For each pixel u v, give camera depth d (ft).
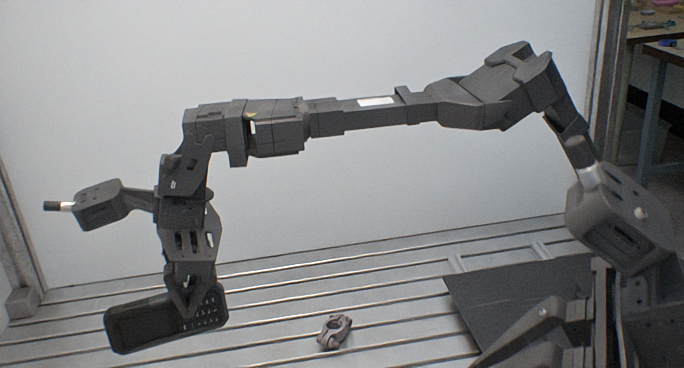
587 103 3.423
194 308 2.078
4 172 3.076
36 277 3.287
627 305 1.055
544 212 3.738
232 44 3.011
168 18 2.911
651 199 1.015
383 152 3.393
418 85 3.255
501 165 3.547
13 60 2.884
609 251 0.955
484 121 1.863
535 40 3.249
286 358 2.751
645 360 1.058
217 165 3.272
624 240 0.937
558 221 3.668
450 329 2.843
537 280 2.999
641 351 1.052
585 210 0.942
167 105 3.091
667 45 7.514
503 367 1.190
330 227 3.547
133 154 3.173
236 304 3.157
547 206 3.723
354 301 3.100
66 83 2.967
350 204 3.502
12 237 3.127
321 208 3.484
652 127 8.096
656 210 0.994
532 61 1.897
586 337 1.185
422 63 3.206
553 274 3.034
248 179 3.335
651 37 8.120
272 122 1.760
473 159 3.501
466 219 3.671
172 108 3.101
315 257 3.514
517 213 3.710
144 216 3.334
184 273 1.797
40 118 3.020
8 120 3.000
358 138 3.333
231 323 3.015
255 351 2.811
